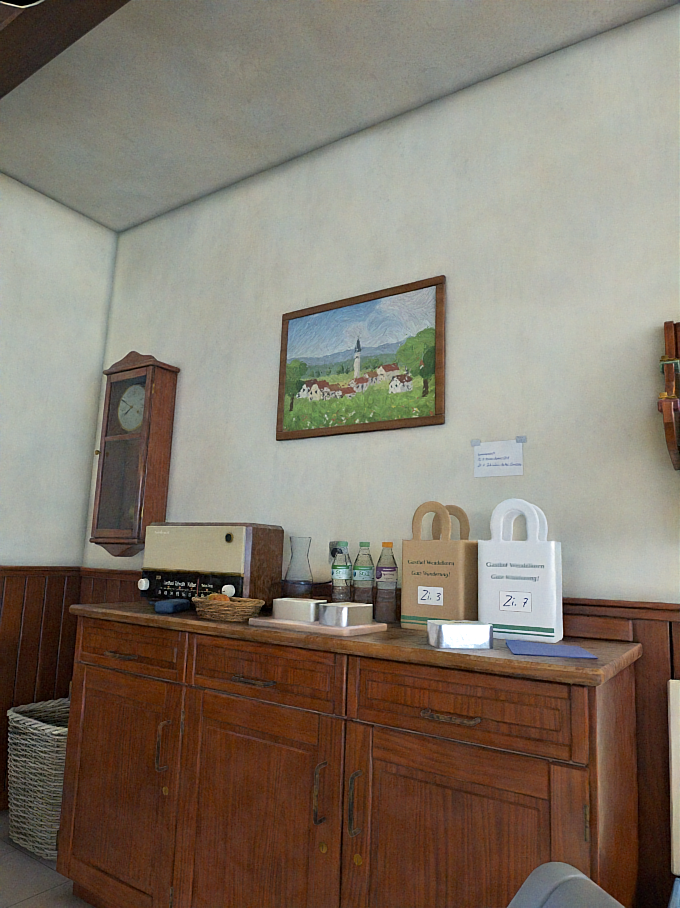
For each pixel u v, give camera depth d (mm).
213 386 2540
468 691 1228
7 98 2186
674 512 1524
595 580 1602
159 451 2566
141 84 2110
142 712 1734
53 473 2756
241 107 2211
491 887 1136
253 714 1510
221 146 2432
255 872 1435
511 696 1180
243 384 2444
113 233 3109
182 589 1995
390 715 1306
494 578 1522
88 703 1873
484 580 1531
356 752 1336
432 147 2115
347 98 2151
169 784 1629
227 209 2674
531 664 1146
